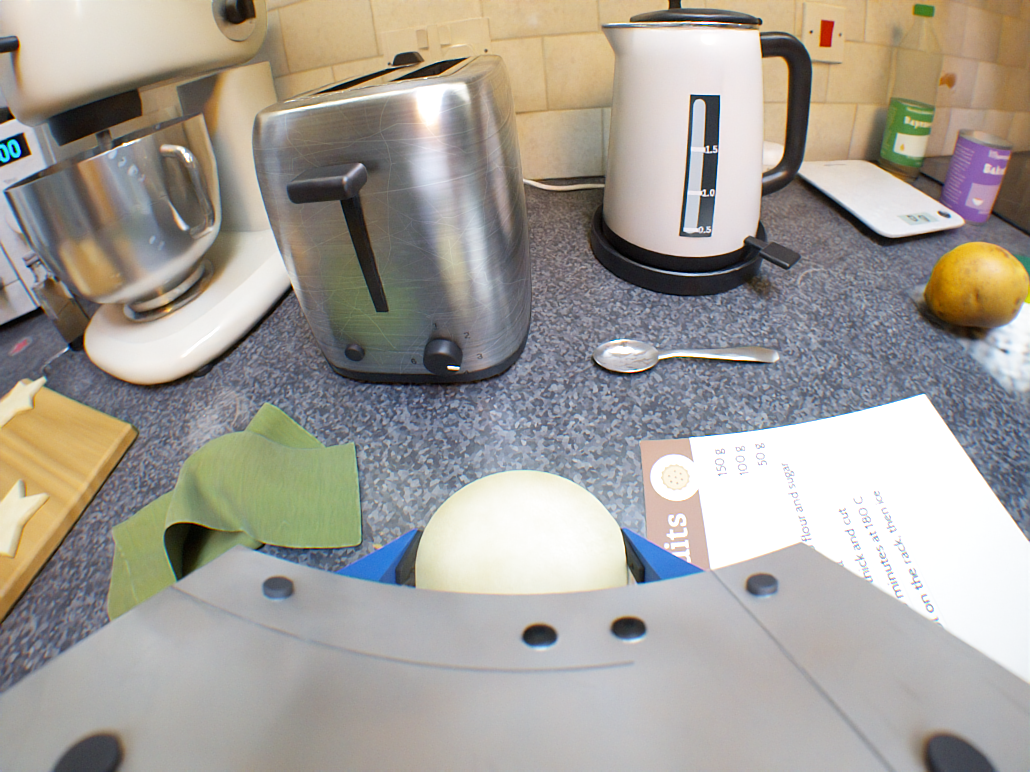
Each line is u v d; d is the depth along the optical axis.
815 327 0.228
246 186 0.377
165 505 0.126
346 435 0.197
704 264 0.286
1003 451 0.092
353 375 0.230
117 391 0.202
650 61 0.261
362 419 0.209
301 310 0.314
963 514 0.079
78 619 0.062
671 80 0.253
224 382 0.230
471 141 0.180
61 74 0.151
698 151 0.258
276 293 0.312
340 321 0.209
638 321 0.272
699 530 0.128
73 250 0.166
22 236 0.253
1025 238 0.229
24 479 0.102
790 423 0.167
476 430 0.201
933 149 0.477
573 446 0.186
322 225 0.184
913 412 0.139
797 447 0.152
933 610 0.056
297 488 0.148
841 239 0.320
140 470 0.146
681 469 0.160
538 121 0.509
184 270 0.255
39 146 0.260
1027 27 0.343
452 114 0.173
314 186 0.146
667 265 0.297
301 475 0.156
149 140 0.205
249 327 0.276
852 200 0.355
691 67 0.243
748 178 0.267
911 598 0.064
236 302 0.275
